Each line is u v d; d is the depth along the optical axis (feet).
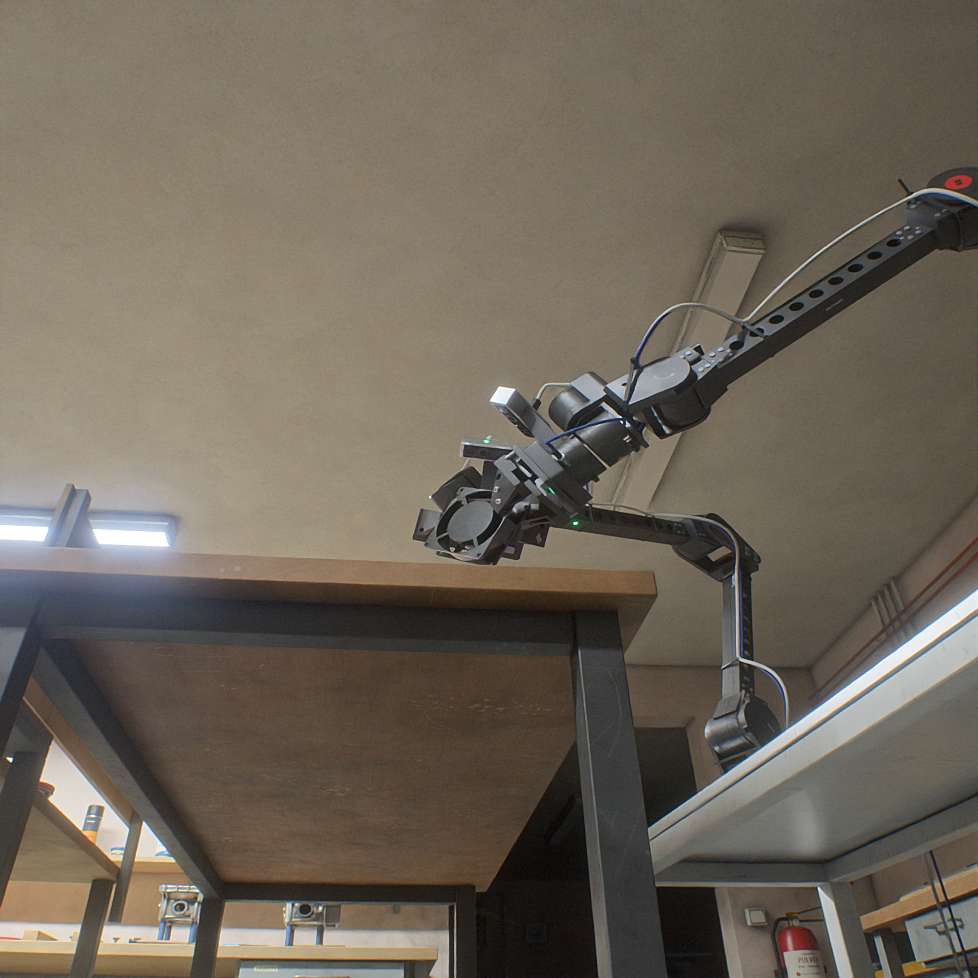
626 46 5.883
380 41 5.828
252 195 6.821
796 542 11.141
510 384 8.667
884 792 3.253
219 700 3.202
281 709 3.277
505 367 8.470
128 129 6.316
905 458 9.739
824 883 4.153
